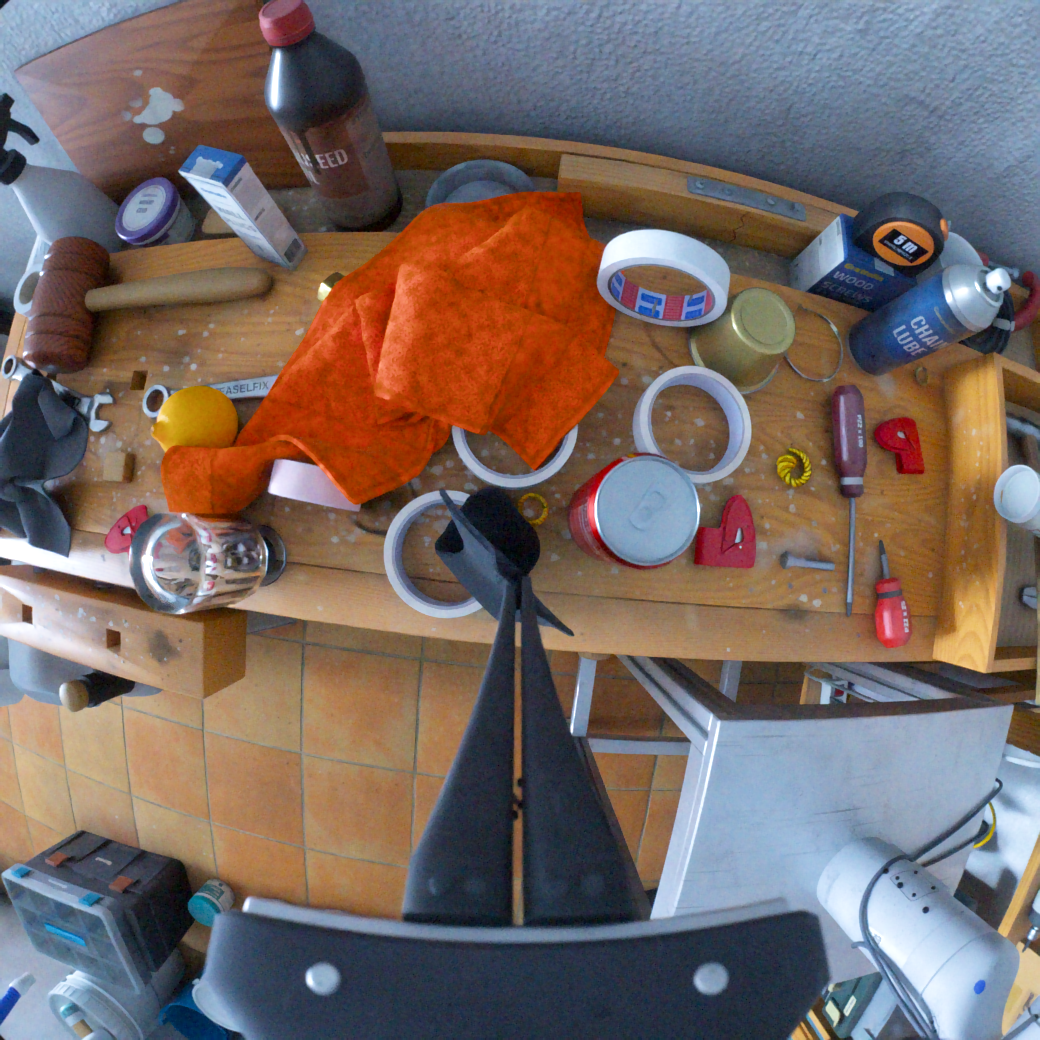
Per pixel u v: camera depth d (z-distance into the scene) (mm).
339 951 64
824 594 392
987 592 334
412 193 438
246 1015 51
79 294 331
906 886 289
